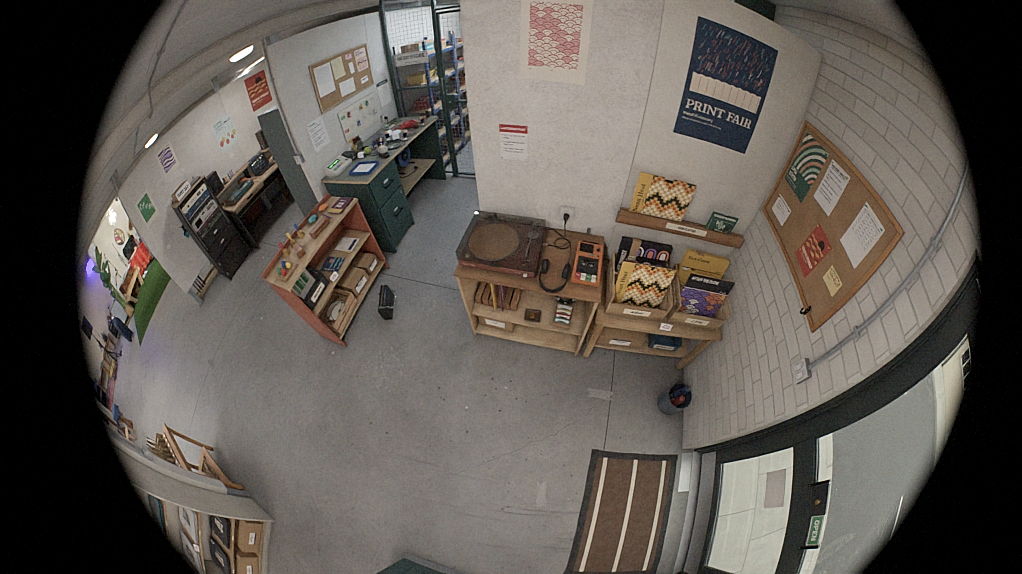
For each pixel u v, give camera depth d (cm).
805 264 84.9
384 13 194.1
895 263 33.0
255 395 160.0
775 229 110.0
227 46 64.3
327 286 183.4
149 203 97.2
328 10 135.1
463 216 307.2
